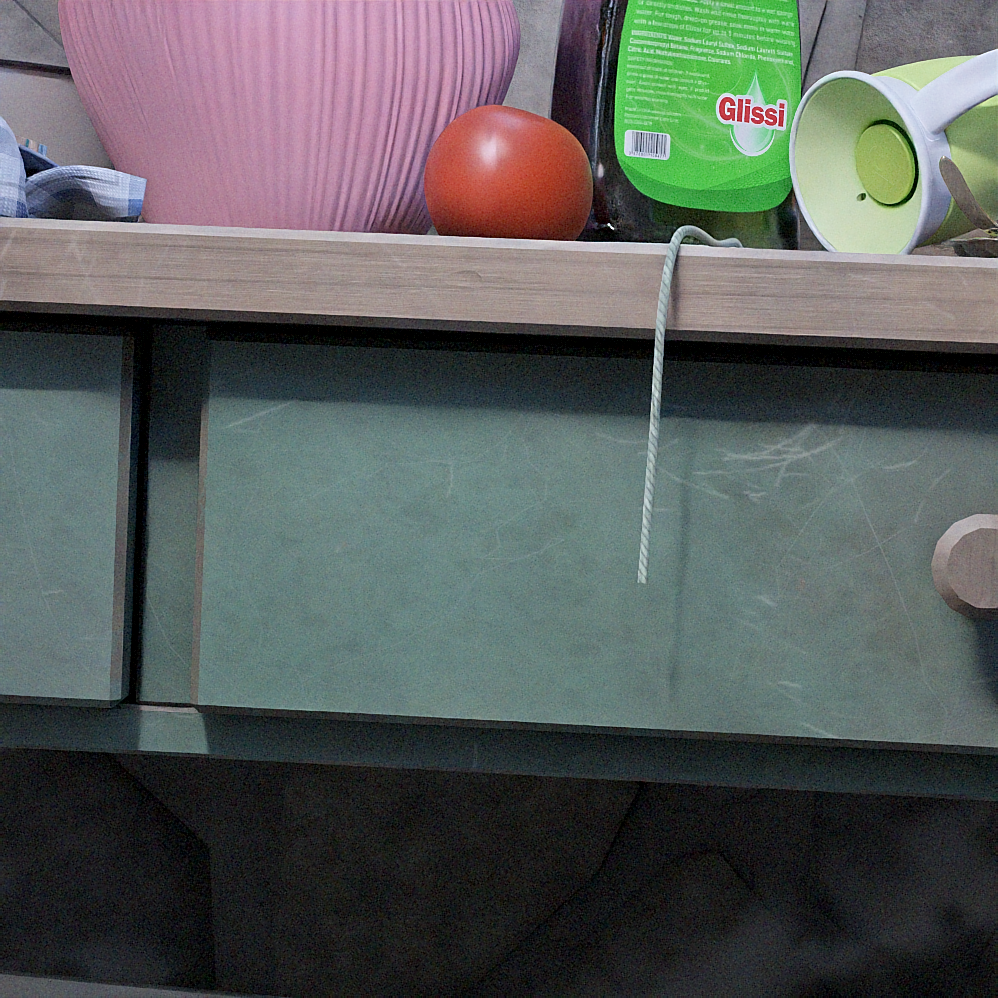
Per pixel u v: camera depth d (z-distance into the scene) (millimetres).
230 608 740
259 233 710
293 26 899
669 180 969
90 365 739
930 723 728
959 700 727
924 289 698
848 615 728
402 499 735
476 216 872
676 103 969
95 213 830
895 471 725
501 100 976
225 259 710
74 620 743
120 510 741
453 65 940
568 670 734
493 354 731
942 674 727
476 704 736
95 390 739
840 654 729
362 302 708
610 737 753
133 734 763
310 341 735
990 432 723
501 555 734
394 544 736
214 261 710
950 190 888
